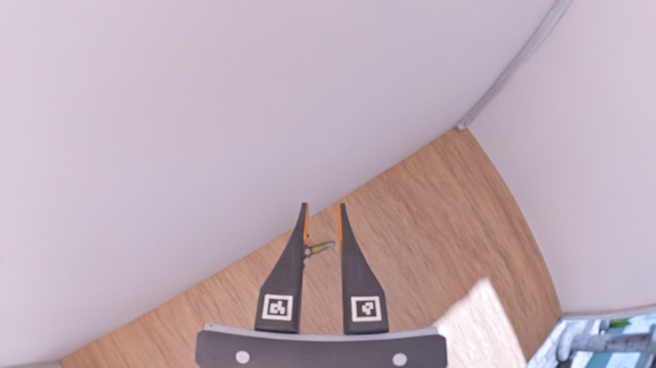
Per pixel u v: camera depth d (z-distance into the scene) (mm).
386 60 189
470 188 635
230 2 81
